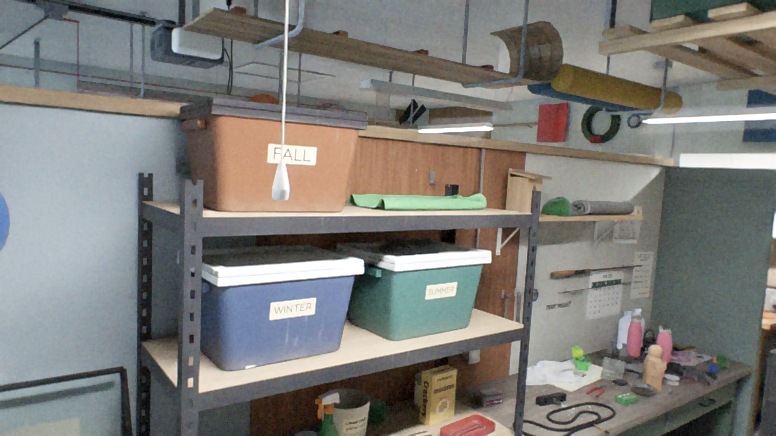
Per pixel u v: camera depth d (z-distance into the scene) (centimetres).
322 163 141.3
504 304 250.7
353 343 161.5
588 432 202.7
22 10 348.1
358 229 142.8
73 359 146.3
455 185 220.0
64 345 144.6
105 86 333.6
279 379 133.5
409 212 161.9
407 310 165.0
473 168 229.2
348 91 634.6
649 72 437.4
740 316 295.2
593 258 290.4
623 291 312.5
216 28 165.8
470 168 228.1
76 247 143.9
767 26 132.6
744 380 294.0
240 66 504.6
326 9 310.6
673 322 324.2
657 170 320.9
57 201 140.1
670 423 244.0
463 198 199.4
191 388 120.2
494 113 665.8
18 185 134.8
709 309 307.9
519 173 227.4
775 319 397.5
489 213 176.0
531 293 188.9
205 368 135.9
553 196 264.0
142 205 148.2
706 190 308.3
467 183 228.0
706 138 469.9
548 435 198.7
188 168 159.0
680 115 372.0
